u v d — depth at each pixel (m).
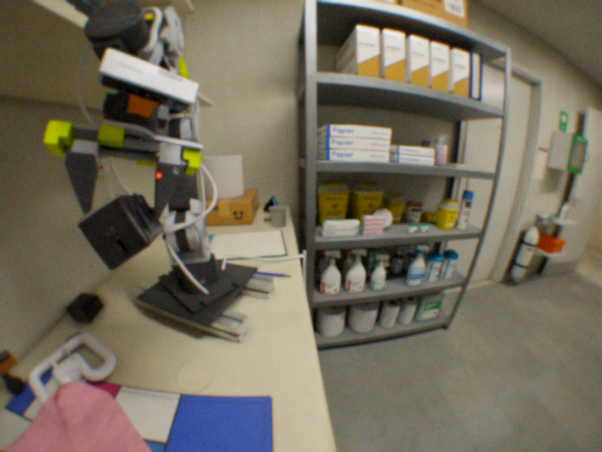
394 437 0.728
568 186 1.463
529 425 0.572
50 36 0.119
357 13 0.647
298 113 1.068
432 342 1.250
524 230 1.582
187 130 0.350
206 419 0.212
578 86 1.039
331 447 0.188
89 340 0.271
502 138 0.835
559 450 0.394
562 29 0.673
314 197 0.880
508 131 1.285
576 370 0.711
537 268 1.842
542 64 0.985
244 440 0.192
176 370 0.279
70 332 0.303
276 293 0.486
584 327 0.977
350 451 0.694
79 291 0.397
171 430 0.189
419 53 0.711
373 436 0.748
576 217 1.447
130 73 0.125
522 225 1.564
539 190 1.438
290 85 1.040
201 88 0.995
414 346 1.242
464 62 0.723
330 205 1.093
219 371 0.288
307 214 0.905
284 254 0.665
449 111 0.939
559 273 1.737
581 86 1.037
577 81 1.020
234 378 0.279
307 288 1.050
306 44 0.649
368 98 0.909
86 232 0.131
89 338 0.275
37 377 0.179
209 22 0.851
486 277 1.858
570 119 1.175
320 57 0.989
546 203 1.506
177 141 0.210
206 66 0.951
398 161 0.892
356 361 1.183
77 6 0.129
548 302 1.367
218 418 0.215
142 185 0.709
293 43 0.948
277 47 0.950
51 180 0.324
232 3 0.820
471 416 0.731
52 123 0.117
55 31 0.116
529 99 1.179
